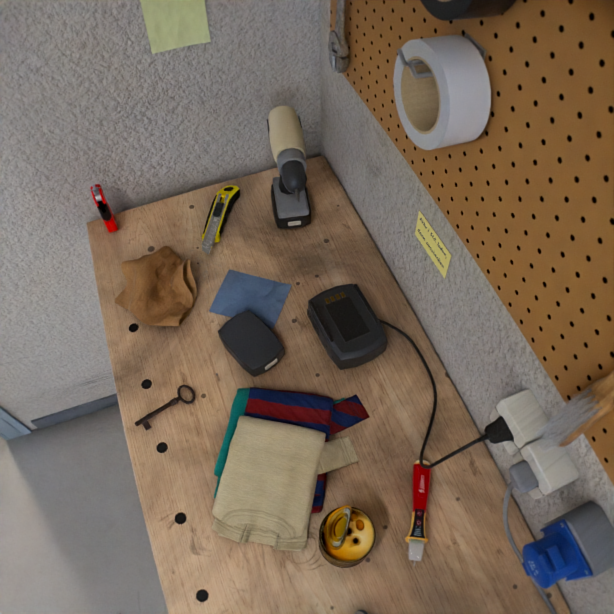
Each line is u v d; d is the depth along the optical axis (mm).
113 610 1480
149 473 821
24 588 1509
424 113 574
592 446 519
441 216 752
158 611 1480
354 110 936
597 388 453
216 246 1060
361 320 906
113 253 1060
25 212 1056
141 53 874
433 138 534
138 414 875
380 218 989
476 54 487
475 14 417
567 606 691
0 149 918
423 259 860
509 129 499
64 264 1220
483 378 779
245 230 1080
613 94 359
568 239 468
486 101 496
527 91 453
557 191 462
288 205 1048
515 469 623
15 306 1271
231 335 915
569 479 592
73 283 1283
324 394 886
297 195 877
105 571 1543
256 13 887
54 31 784
